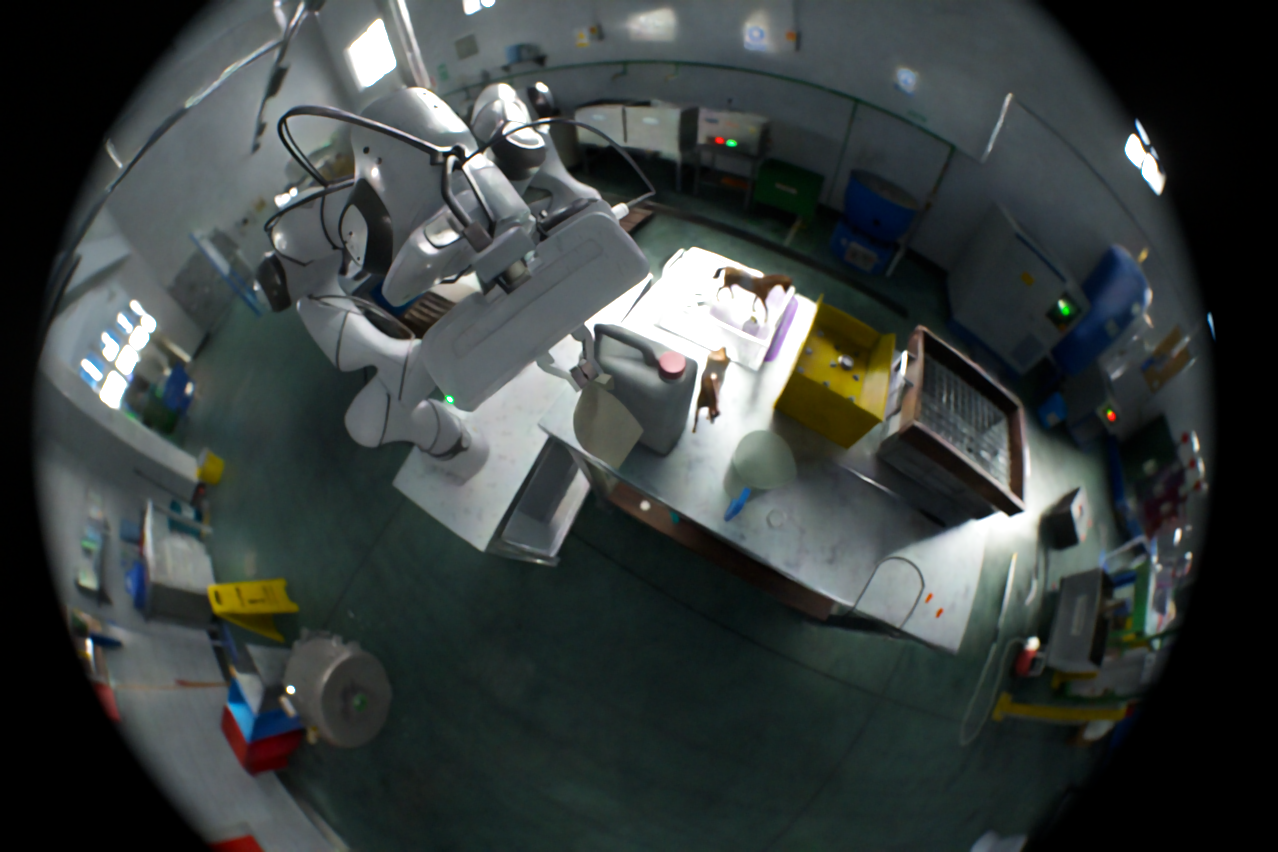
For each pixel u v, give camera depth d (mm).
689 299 893
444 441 699
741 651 1163
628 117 2291
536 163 412
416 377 553
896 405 643
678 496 657
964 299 1616
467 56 2424
